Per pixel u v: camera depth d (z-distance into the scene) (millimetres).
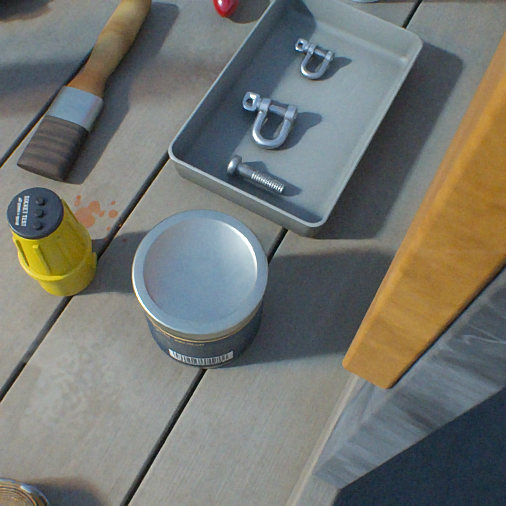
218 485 472
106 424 487
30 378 498
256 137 576
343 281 538
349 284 537
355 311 528
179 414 507
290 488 473
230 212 560
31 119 591
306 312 526
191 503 466
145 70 616
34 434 482
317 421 492
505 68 82
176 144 548
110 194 562
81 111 573
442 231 113
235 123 592
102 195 562
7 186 562
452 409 183
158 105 600
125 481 471
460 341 145
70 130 567
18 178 566
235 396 498
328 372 507
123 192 564
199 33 635
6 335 510
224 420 490
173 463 477
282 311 526
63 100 577
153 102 602
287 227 544
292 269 540
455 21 653
